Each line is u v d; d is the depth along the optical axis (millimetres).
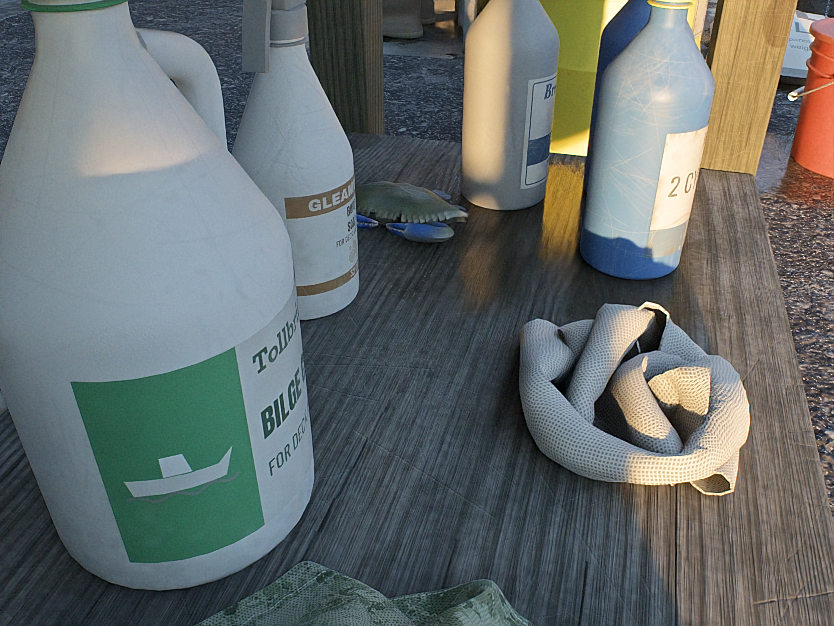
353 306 600
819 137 1355
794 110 1692
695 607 371
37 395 307
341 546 404
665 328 499
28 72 1936
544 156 724
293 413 374
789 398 506
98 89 282
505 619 356
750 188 793
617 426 471
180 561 361
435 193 742
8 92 1794
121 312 288
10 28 2363
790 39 1848
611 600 375
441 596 375
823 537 407
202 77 355
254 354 329
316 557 398
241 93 1766
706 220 729
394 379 523
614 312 503
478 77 679
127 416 308
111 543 353
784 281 1062
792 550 400
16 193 289
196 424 322
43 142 283
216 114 370
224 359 316
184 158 302
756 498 432
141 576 365
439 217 687
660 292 617
